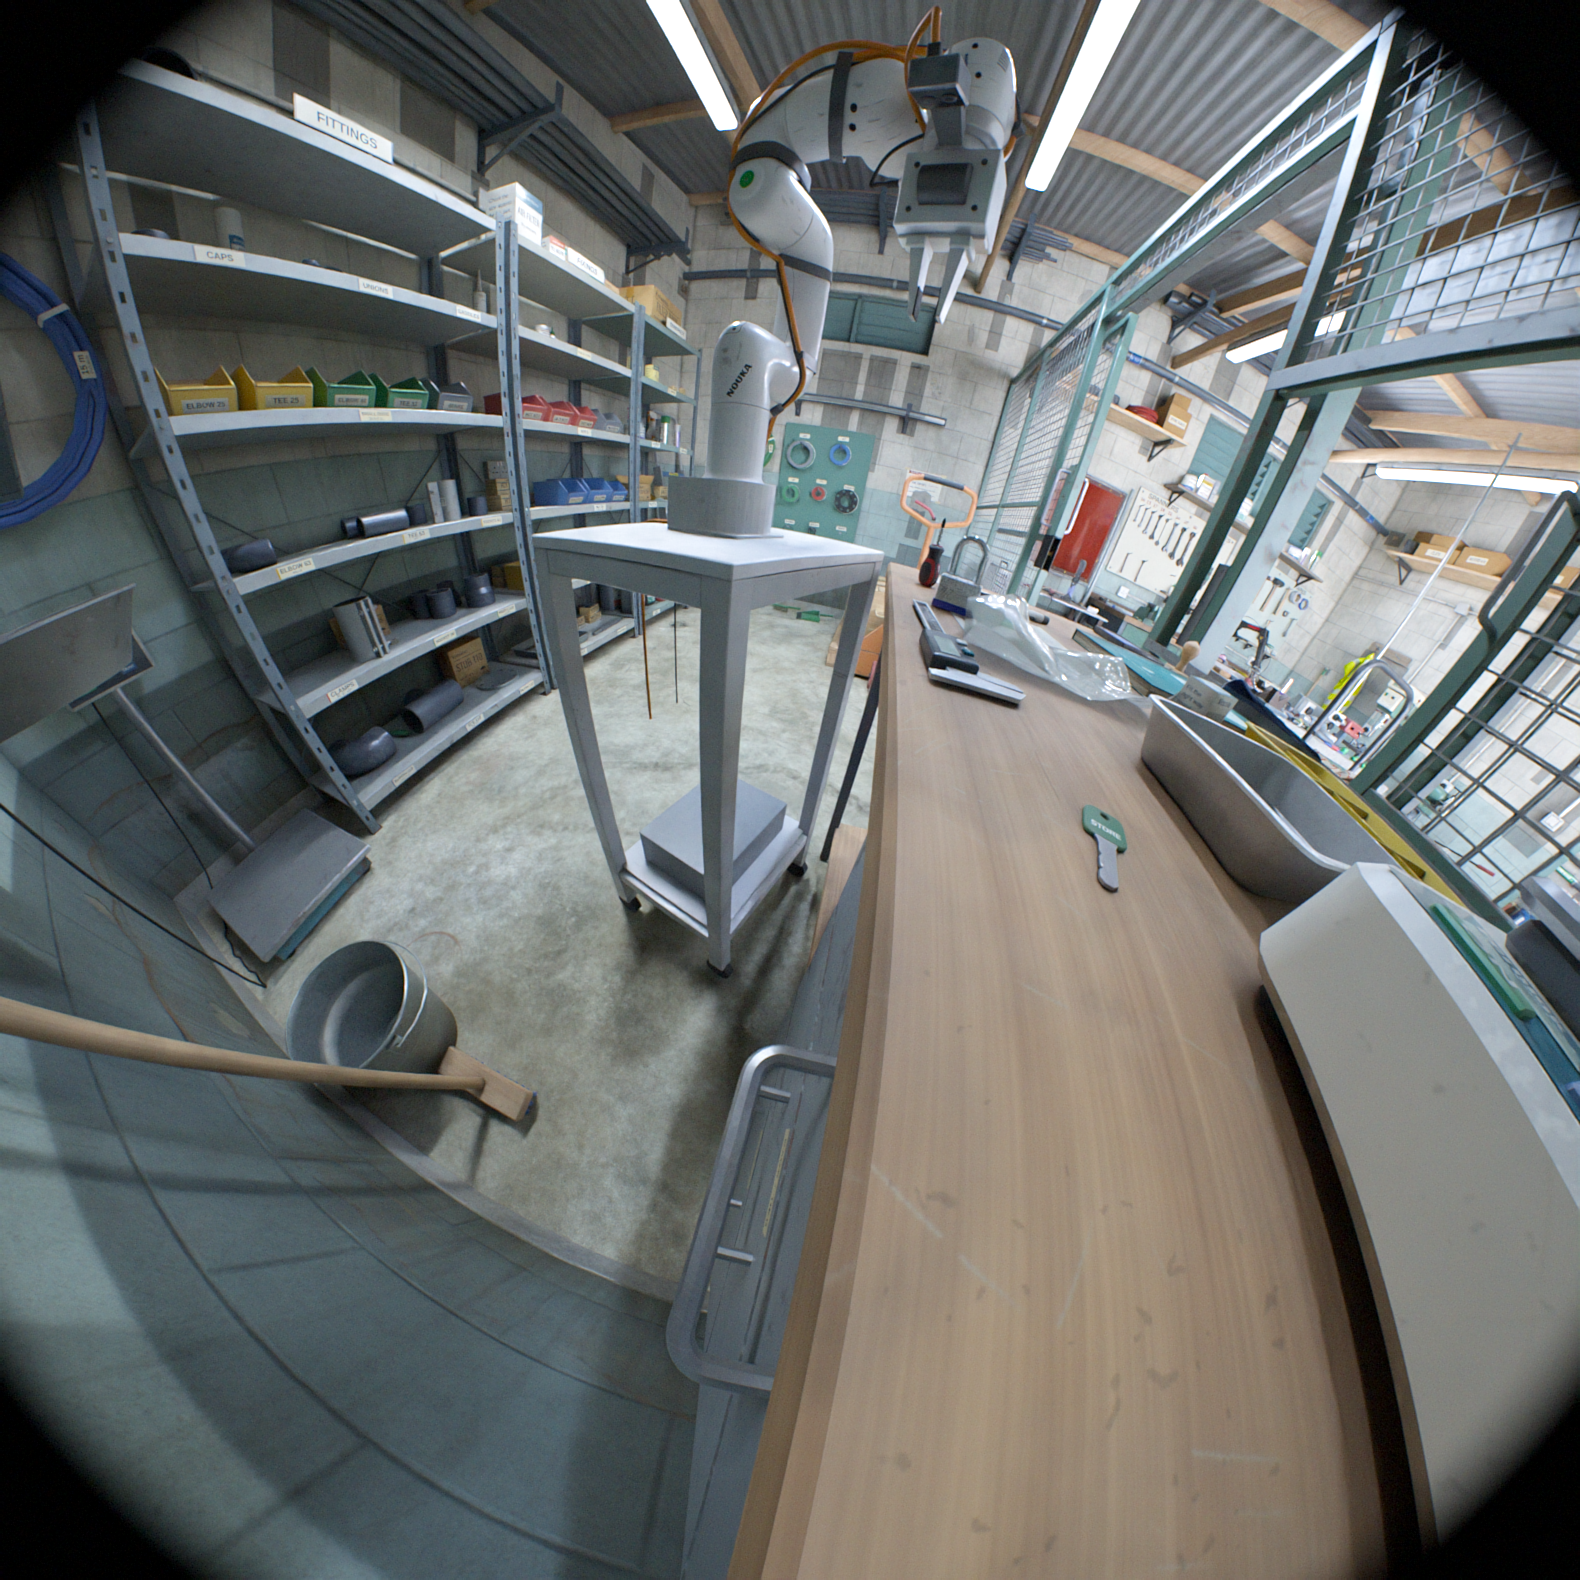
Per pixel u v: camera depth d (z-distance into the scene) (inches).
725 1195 3.98
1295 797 7.08
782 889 45.19
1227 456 63.87
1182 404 55.98
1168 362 53.94
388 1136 16.88
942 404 81.63
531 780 51.54
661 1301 13.67
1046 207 34.29
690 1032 31.42
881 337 74.99
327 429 21.34
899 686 8.14
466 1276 8.84
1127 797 6.43
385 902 32.46
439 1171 16.93
